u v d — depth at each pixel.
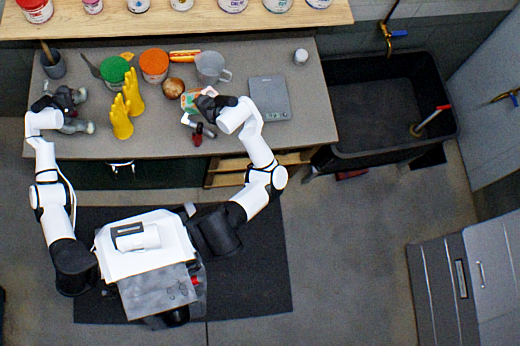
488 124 2.168
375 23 1.996
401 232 2.177
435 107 1.931
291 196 2.388
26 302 2.001
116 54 1.995
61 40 1.975
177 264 1.026
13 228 2.278
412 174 2.403
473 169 2.272
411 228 2.184
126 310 0.946
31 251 2.196
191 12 1.573
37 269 2.130
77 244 1.078
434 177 2.371
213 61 1.963
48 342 1.859
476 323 1.273
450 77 2.627
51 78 1.909
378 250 2.127
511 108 1.962
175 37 1.976
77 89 1.885
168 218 1.111
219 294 2.043
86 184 2.236
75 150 1.709
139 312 0.942
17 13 1.584
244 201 1.180
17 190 2.430
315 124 1.754
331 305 1.953
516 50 1.944
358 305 1.933
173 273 1.010
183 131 1.758
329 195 2.374
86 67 1.954
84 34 1.522
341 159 1.914
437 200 2.272
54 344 1.853
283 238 2.228
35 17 1.505
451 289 1.544
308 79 1.890
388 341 1.765
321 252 2.159
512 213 1.511
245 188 1.254
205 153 1.696
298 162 2.050
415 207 2.264
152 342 1.879
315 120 1.766
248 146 1.287
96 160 1.851
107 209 2.367
